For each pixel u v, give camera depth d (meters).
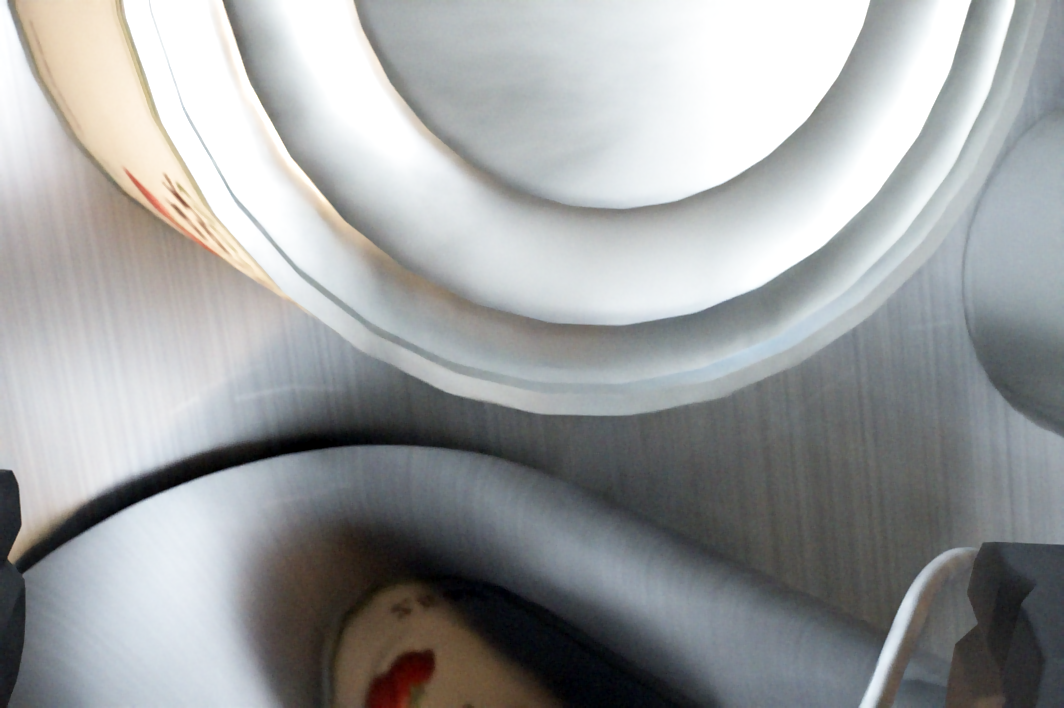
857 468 0.494
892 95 0.303
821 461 0.490
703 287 0.297
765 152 0.296
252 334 0.427
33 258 0.406
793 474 0.487
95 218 0.409
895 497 0.500
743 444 0.480
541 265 0.286
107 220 0.410
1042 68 0.492
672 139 0.290
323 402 0.436
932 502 0.505
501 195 0.281
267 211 0.269
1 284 0.404
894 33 0.301
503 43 0.277
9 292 0.405
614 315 0.292
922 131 0.306
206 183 0.260
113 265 0.412
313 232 0.272
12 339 0.407
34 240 0.405
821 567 0.496
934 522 0.507
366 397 0.440
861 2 0.297
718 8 0.289
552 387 0.288
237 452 0.431
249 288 0.425
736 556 0.486
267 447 0.433
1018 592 0.122
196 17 0.260
